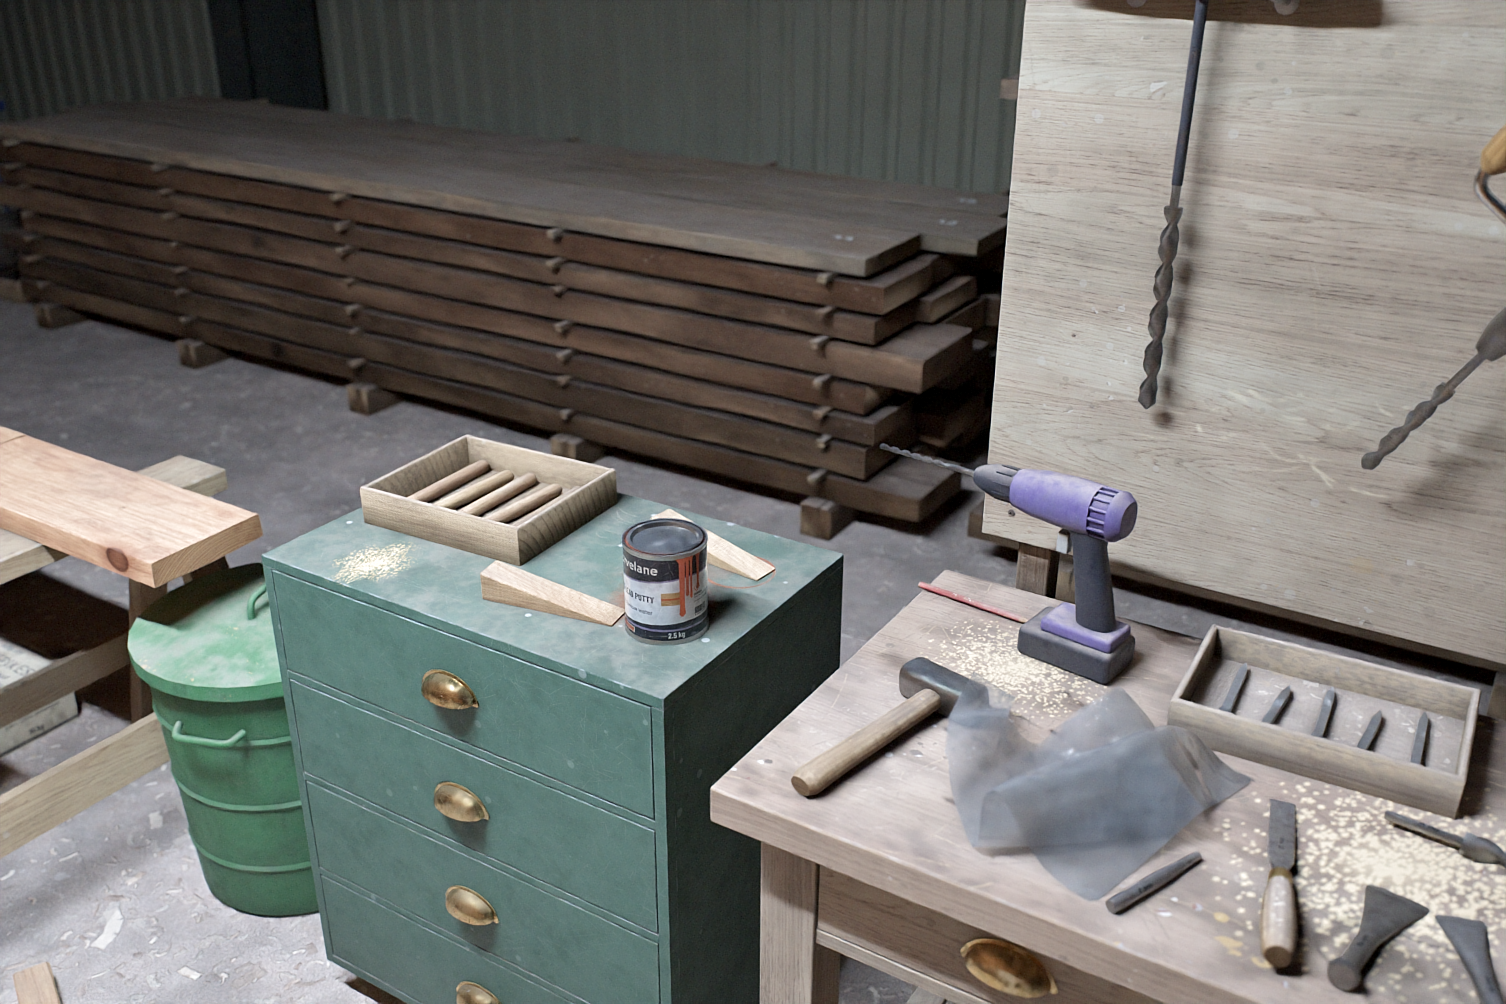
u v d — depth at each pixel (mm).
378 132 5326
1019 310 1729
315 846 2220
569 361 4293
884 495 3844
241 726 2315
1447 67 1387
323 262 4742
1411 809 1436
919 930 1438
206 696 2268
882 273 3738
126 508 2465
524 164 4754
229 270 5039
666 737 1690
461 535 2011
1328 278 1519
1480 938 1254
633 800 1758
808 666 1997
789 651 1932
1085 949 1274
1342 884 1330
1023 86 1625
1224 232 1561
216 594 2501
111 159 5183
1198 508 1695
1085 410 1729
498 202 4222
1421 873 1343
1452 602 1572
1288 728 1556
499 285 4339
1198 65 1484
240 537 2420
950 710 1572
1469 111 1390
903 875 1363
